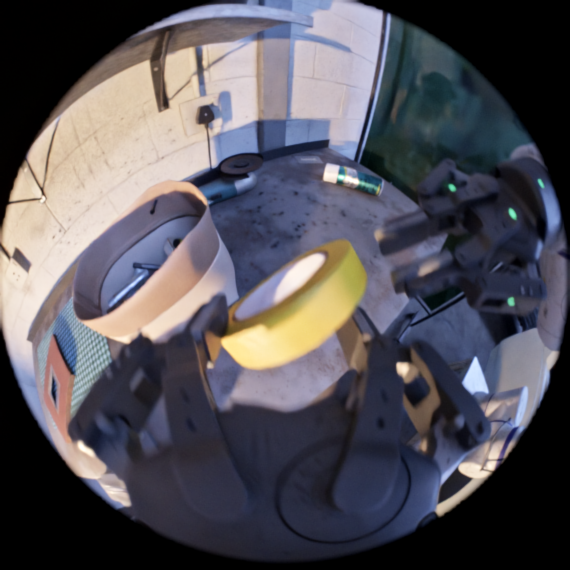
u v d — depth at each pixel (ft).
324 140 2.152
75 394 0.556
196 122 1.088
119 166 0.979
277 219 1.444
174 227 0.994
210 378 0.874
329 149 2.264
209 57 0.613
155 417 0.700
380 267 1.258
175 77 0.639
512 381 0.826
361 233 1.412
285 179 1.747
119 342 0.898
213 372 0.892
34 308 0.624
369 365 0.177
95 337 0.870
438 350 3.480
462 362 1.571
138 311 0.516
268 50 0.711
